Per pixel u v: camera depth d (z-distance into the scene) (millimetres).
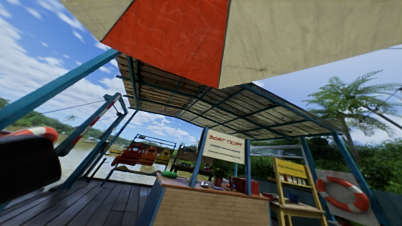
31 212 1299
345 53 634
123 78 2319
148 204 1039
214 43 830
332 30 591
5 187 82
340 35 594
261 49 761
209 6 675
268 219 1089
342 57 649
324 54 666
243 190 1217
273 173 8513
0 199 82
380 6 497
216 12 695
